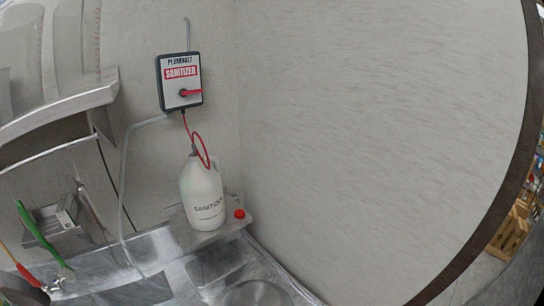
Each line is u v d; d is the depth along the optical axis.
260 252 0.851
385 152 0.354
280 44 0.505
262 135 0.697
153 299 0.725
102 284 0.550
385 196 0.372
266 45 0.551
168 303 0.774
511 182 0.121
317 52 0.421
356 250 0.468
